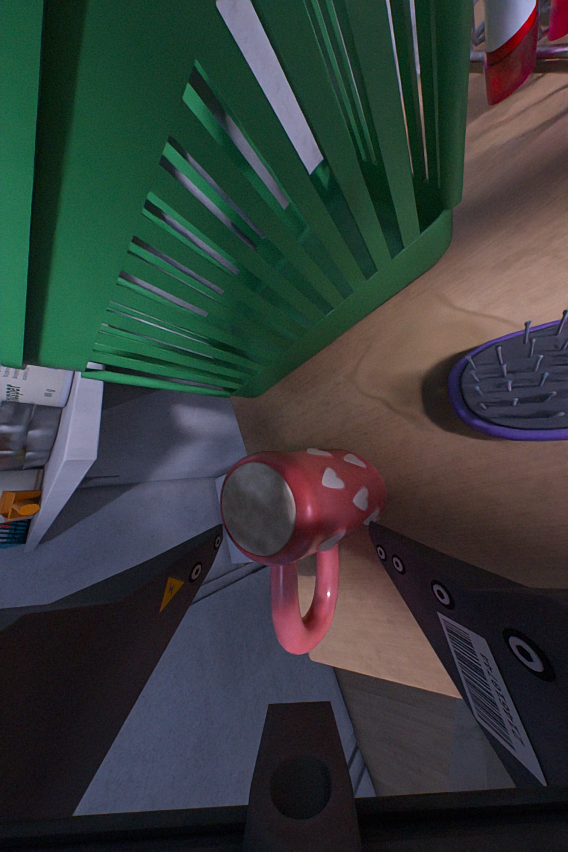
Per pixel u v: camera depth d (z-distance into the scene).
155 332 0.111
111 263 0.079
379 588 0.118
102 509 0.805
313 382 0.171
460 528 0.100
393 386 0.129
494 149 0.115
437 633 0.064
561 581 0.079
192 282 0.218
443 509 0.105
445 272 0.121
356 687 0.909
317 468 0.092
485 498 0.096
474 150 0.121
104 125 0.053
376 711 0.850
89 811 0.466
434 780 0.716
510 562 0.088
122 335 0.166
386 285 0.125
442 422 0.111
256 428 0.209
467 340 0.109
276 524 0.081
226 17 0.121
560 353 0.078
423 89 0.077
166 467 0.835
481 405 0.078
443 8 0.053
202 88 0.138
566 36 0.103
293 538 0.076
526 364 0.083
